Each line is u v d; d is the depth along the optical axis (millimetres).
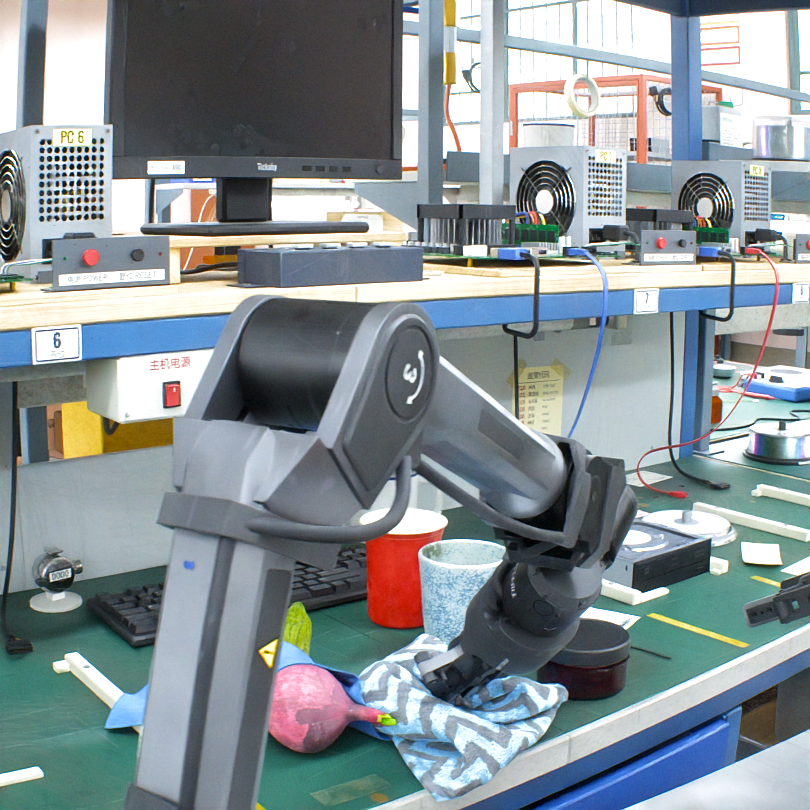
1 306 881
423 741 893
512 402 1665
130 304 950
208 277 1200
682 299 1403
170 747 439
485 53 1671
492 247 1315
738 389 2864
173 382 985
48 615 1163
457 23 1737
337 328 483
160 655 449
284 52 1195
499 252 1231
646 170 2015
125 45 1078
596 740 936
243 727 441
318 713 851
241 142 1181
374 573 1154
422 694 870
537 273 1200
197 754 419
